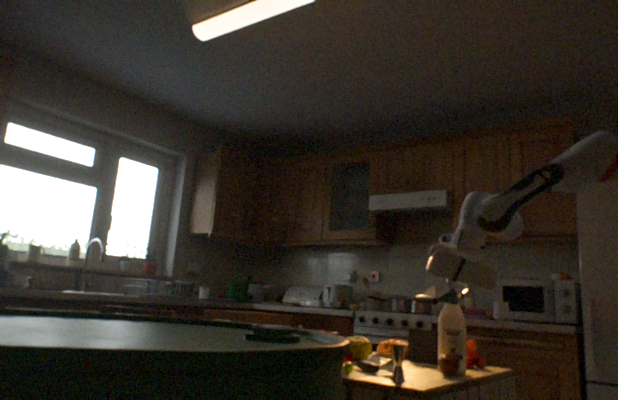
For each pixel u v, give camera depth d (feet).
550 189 4.374
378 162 12.935
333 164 13.748
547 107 11.760
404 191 12.297
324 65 10.628
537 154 10.648
